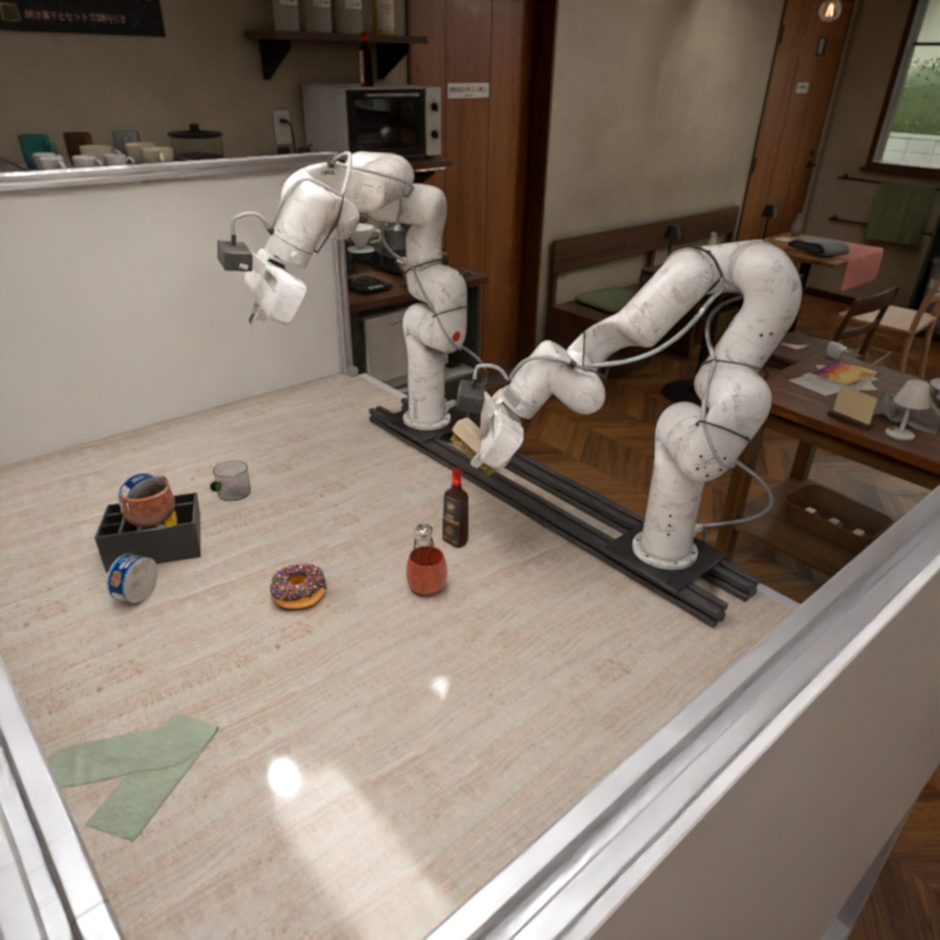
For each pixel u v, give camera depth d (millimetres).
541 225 4001
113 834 956
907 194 5234
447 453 1791
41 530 1546
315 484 1728
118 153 2234
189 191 1813
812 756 382
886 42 5128
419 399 1861
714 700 328
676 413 1287
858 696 404
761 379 1169
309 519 1599
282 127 2880
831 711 369
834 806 511
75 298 1737
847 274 4178
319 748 1078
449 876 916
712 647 1278
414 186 1579
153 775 1032
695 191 4808
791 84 5015
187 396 2018
